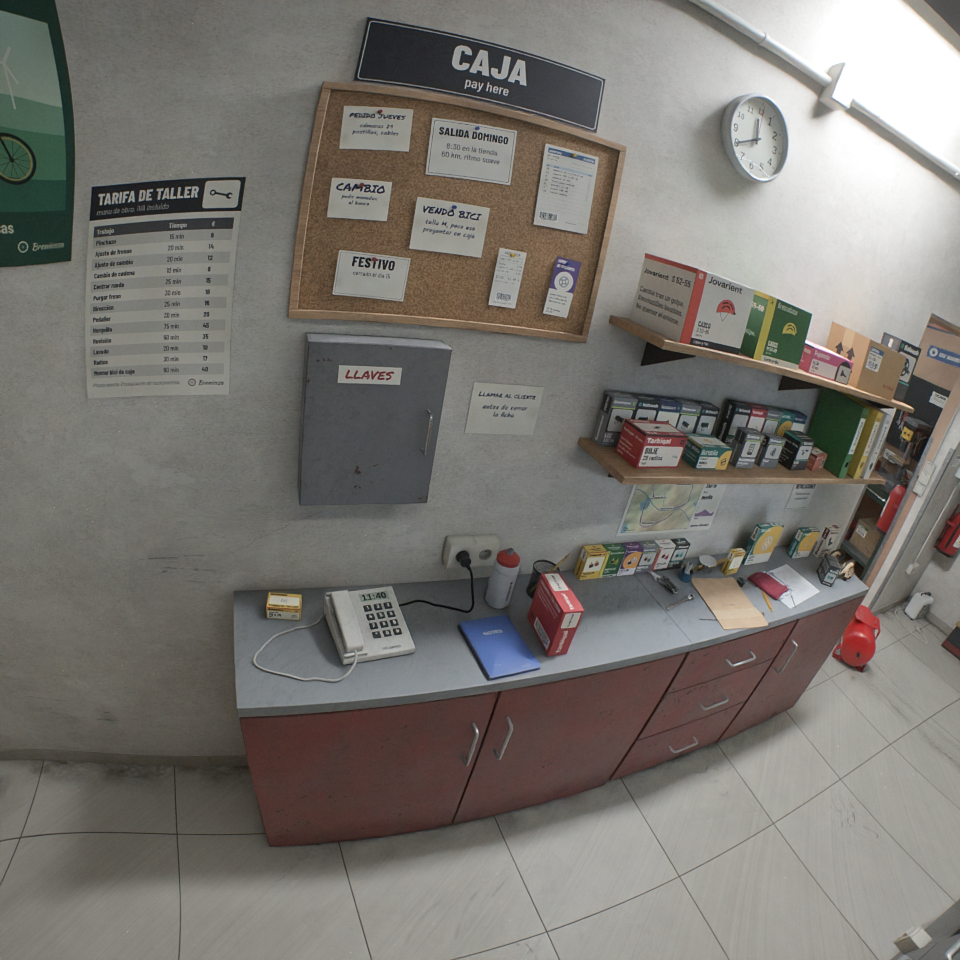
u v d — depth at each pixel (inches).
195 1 27.98
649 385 60.20
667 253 52.17
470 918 56.94
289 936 50.23
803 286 59.82
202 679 62.13
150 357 42.23
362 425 48.71
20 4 25.39
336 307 45.23
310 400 46.01
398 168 40.38
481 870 64.19
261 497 52.68
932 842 68.75
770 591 72.18
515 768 62.91
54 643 52.55
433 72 36.48
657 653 59.06
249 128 34.97
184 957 44.99
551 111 41.01
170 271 39.15
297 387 48.34
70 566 48.90
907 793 76.82
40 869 48.65
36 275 34.21
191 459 48.32
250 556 55.62
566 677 55.29
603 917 57.79
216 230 38.79
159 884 51.45
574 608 54.02
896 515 120.72
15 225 31.37
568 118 41.74
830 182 52.35
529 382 55.40
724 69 41.55
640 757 74.46
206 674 61.90
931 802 75.55
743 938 54.51
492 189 43.58
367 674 50.32
